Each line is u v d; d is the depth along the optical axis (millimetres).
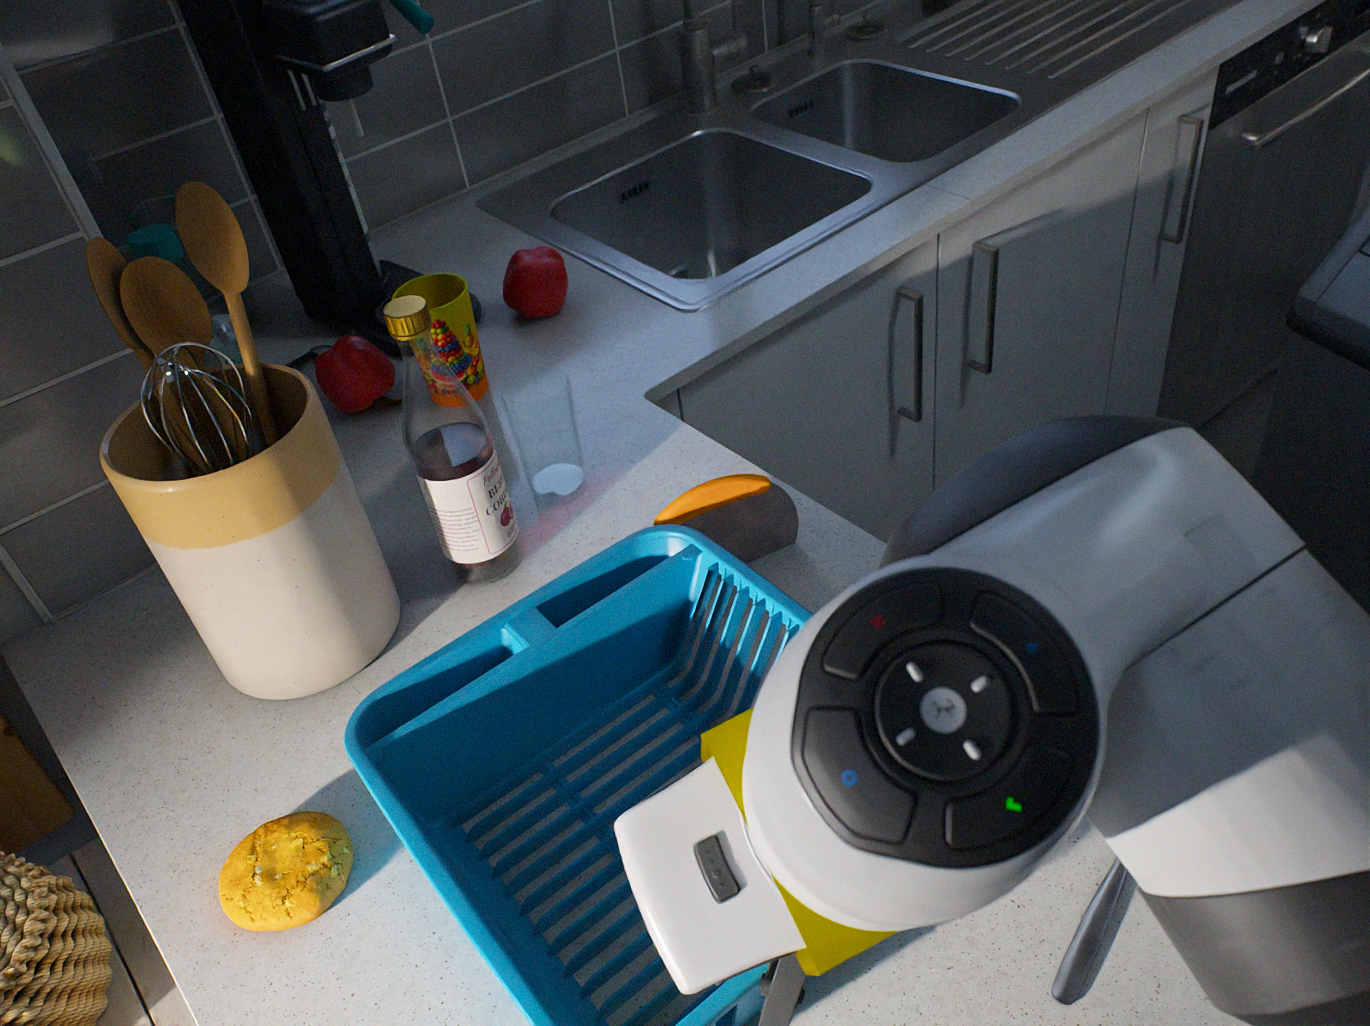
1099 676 272
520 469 1182
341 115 1556
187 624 1066
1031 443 342
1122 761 316
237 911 809
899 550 339
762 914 391
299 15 1155
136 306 898
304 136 1291
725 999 637
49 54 1324
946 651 271
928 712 269
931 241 1513
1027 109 1673
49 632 1083
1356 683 301
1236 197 2011
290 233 1381
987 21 1976
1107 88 1693
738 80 1898
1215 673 303
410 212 1678
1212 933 310
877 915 305
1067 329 1840
